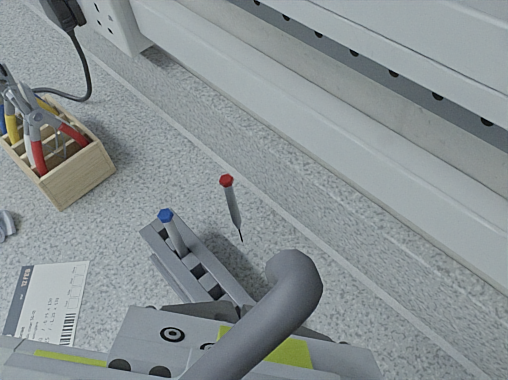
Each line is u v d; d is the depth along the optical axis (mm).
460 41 91
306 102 323
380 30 105
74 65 669
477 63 91
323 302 420
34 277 468
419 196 280
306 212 439
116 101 613
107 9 439
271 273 71
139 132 574
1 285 468
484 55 89
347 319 409
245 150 460
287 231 468
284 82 338
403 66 106
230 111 450
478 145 255
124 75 617
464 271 329
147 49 524
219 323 170
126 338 148
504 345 321
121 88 628
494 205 259
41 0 495
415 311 392
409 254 343
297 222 468
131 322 158
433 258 337
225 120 452
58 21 495
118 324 429
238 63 354
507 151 213
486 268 273
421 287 360
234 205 408
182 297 432
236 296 379
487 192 265
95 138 501
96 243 485
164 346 148
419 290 365
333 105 319
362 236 382
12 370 127
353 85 305
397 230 354
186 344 153
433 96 226
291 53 335
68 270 468
